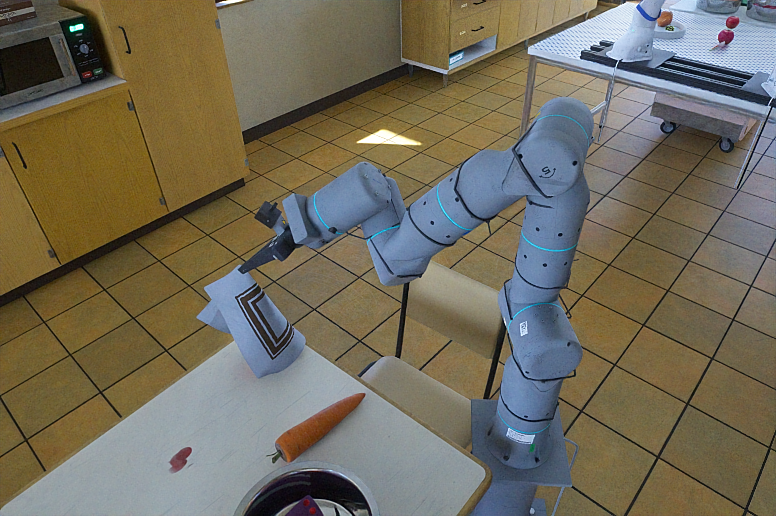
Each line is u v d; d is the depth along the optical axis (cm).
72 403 219.2
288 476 105.7
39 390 224.6
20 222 249.0
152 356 238.6
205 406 128.1
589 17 638.3
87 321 256.5
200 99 293.5
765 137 392.9
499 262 285.2
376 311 258.4
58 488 112.1
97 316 259.1
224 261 290.5
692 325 246.6
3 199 239.4
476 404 137.6
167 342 245.1
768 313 251.4
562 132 78.5
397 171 362.0
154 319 256.9
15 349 243.0
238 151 326.9
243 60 368.8
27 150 238.8
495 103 446.8
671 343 238.4
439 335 245.5
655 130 403.5
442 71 461.3
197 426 123.8
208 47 284.4
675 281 270.8
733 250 289.1
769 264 279.3
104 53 261.3
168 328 252.0
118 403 219.1
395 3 455.1
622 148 381.8
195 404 128.6
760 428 203.4
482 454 126.6
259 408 127.5
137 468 115.6
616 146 384.3
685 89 240.5
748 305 255.9
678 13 333.3
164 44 266.0
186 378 134.8
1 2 235.8
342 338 245.2
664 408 212.0
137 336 248.3
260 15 364.1
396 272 103.4
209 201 335.6
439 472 113.9
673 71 243.7
